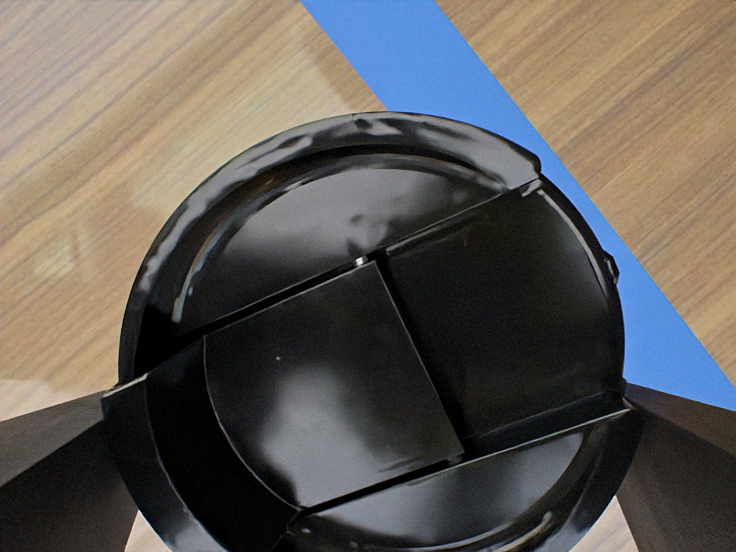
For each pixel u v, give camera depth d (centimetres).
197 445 7.7
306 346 7.7
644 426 7.6
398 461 8.0
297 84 17.2
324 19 17.2
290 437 8.1
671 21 17.7
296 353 7.8
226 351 7.9
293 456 8.1
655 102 17.7
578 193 17.6
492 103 17.4
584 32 17.6
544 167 17.5
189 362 7.6
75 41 16.9
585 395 8.0
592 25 17.6
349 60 17.2
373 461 8.0
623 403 7.4
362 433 7.9
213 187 6.7
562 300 7.7
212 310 7.8
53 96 16.8
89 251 16.9
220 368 7.9
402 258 7.9
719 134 17.8
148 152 17.0
